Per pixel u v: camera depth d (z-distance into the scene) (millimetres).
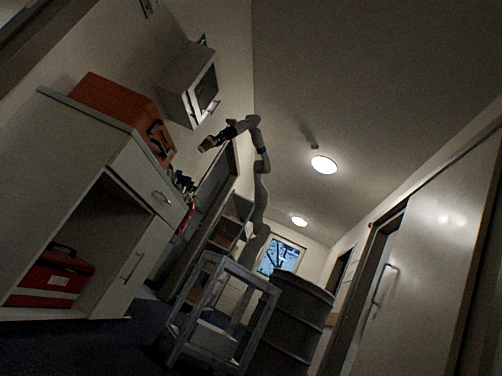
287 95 3332
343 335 3371
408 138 3025
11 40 1077
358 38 2356
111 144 1085
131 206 1564
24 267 928
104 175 1157
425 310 1739
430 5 1929
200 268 1931
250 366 2389
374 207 4606
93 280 1429
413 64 2326
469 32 1956
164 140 1408
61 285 1201
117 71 1521
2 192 1026
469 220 1717
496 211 1622
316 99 3169
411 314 1876
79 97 1196
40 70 1165
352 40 2395
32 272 1037
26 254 943
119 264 1455
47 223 980
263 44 2865
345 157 3829
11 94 1106
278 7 2454
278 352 2387
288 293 2569
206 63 1882
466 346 1383
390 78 2529
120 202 1574
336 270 5687
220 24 2235
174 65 1882
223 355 1716
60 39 1173
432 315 1646
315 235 7202
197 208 5536
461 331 1411
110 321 1818
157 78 1833
